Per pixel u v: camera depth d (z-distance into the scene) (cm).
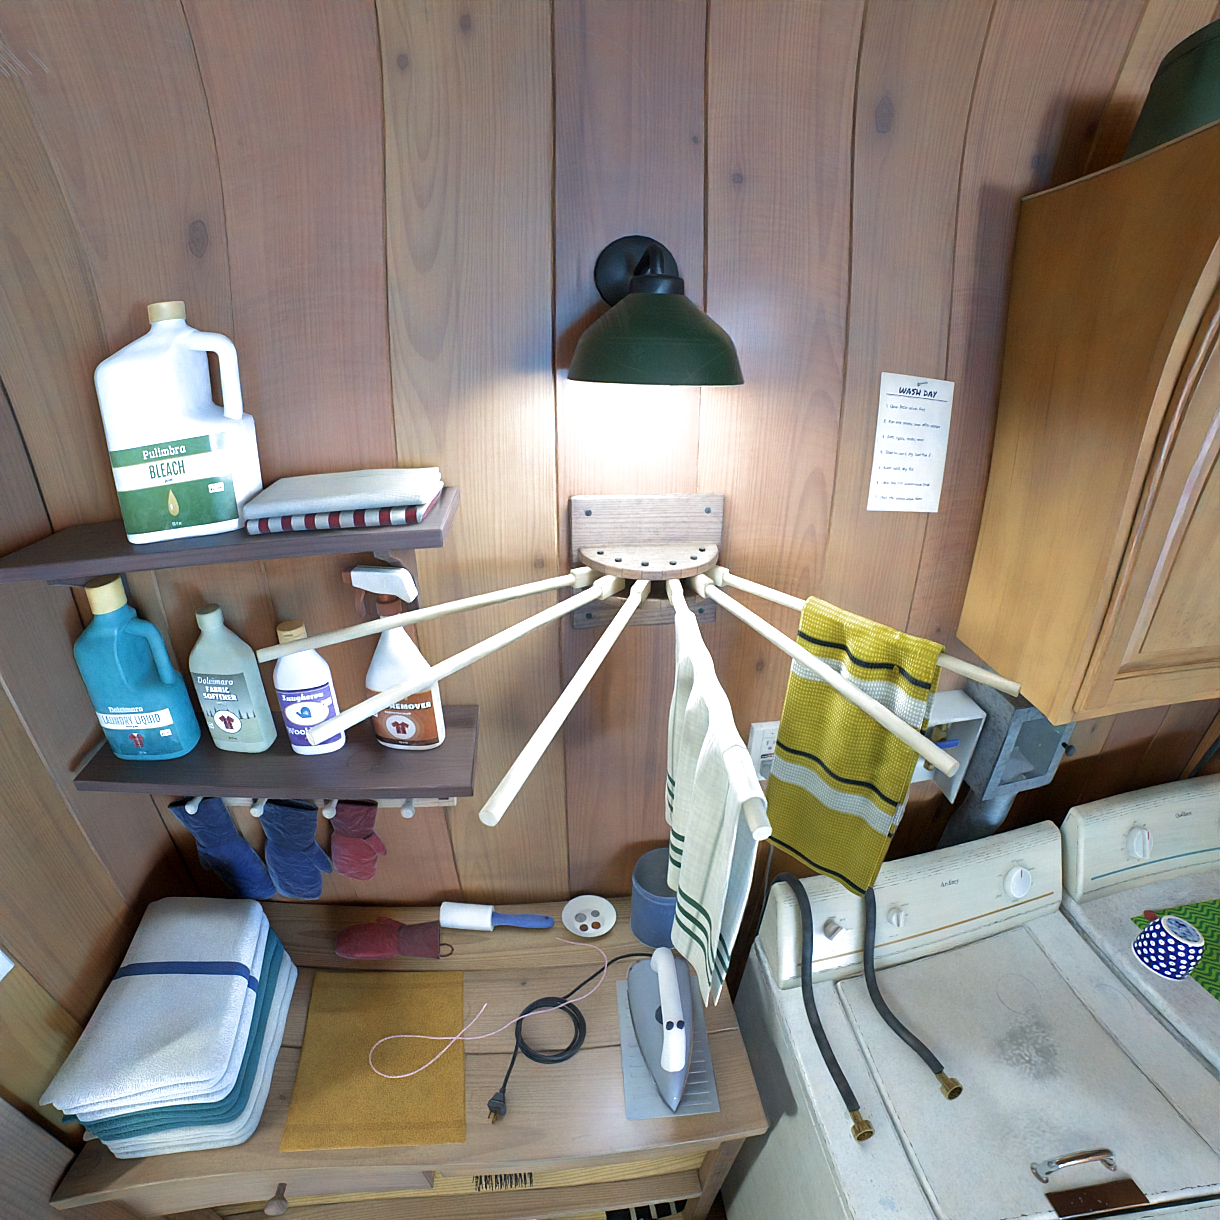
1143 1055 77.4
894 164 68.9
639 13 58.5
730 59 61.6
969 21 61.7
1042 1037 80.4
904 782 71.0
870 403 84.8
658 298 60.1
